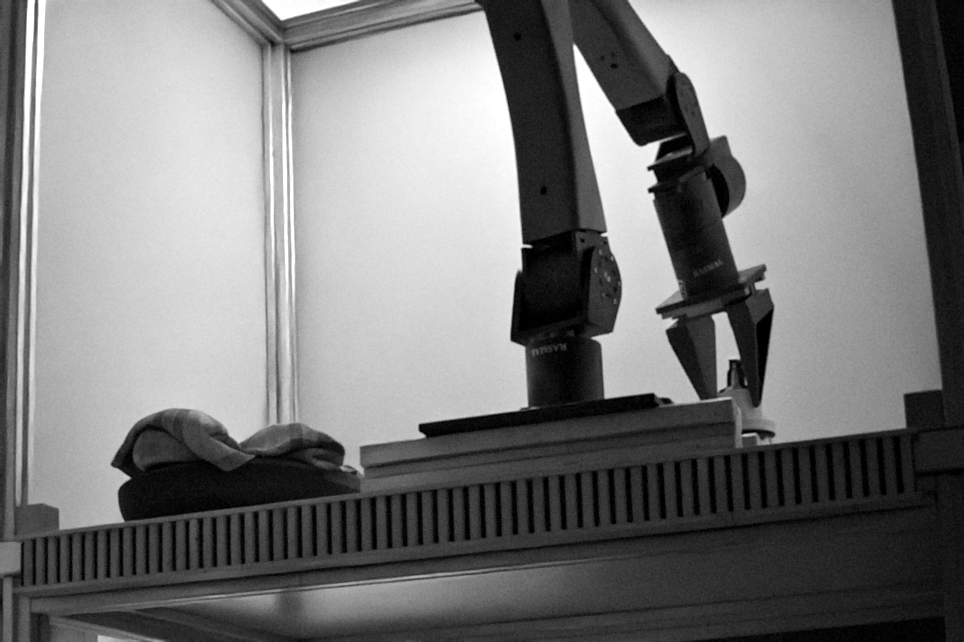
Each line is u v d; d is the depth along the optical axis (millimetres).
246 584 1301
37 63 1489
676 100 1445
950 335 1055
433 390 1889
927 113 1084
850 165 1684
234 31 1957
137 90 1723
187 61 1835
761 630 1635
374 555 1208
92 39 1643
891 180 1660
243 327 1912
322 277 1977
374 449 1267
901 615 1565
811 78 1716
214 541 1278
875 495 1040
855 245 1672
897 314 1641
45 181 1544
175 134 1795
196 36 1861
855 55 1693
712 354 1542
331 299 1967
